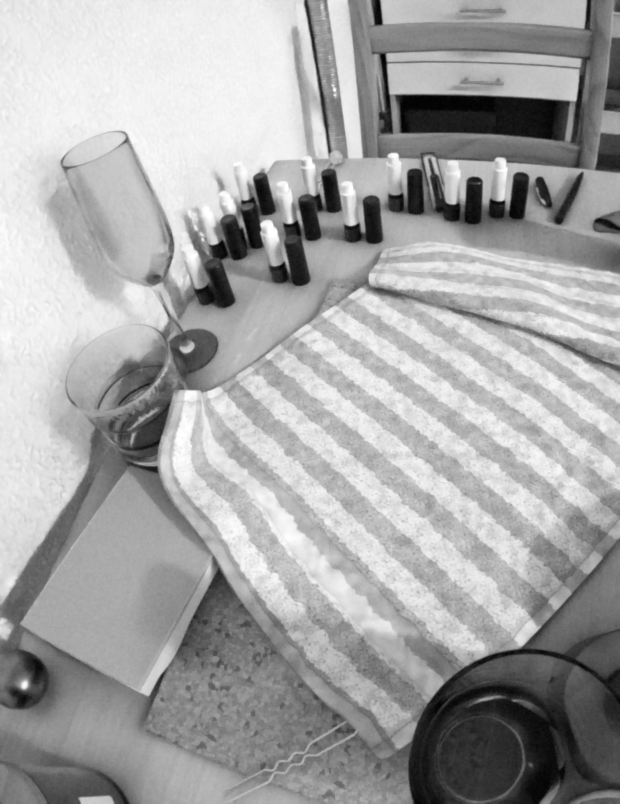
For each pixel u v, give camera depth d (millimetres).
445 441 374
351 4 646
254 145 683
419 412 393
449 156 794
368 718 255
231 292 512
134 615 304
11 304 339
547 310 415
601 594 294
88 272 414
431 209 565
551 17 1099
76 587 325
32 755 290
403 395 405
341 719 278
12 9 273
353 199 507
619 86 1408
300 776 262
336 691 277
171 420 363
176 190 520
